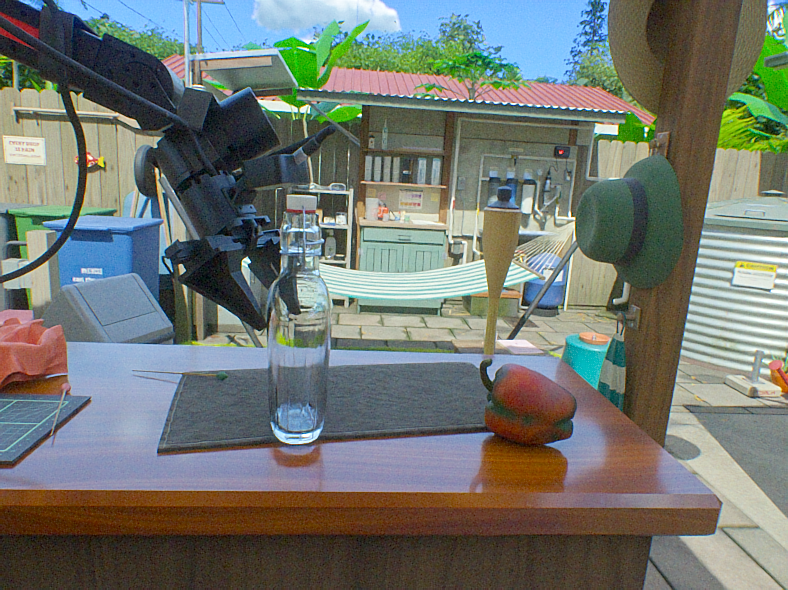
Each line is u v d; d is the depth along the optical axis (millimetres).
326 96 4641
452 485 447
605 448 527
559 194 5513
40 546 443
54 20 455
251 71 4227
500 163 5489
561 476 471
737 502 2352
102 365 662
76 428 504
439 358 763
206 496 417
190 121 484
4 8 455
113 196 4377
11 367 564
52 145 4260
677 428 3059
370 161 5275
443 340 4473
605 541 486
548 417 495
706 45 1039
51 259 2560
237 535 427
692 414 3266
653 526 450
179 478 434
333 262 5276
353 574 472
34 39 399
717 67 1050
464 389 646
